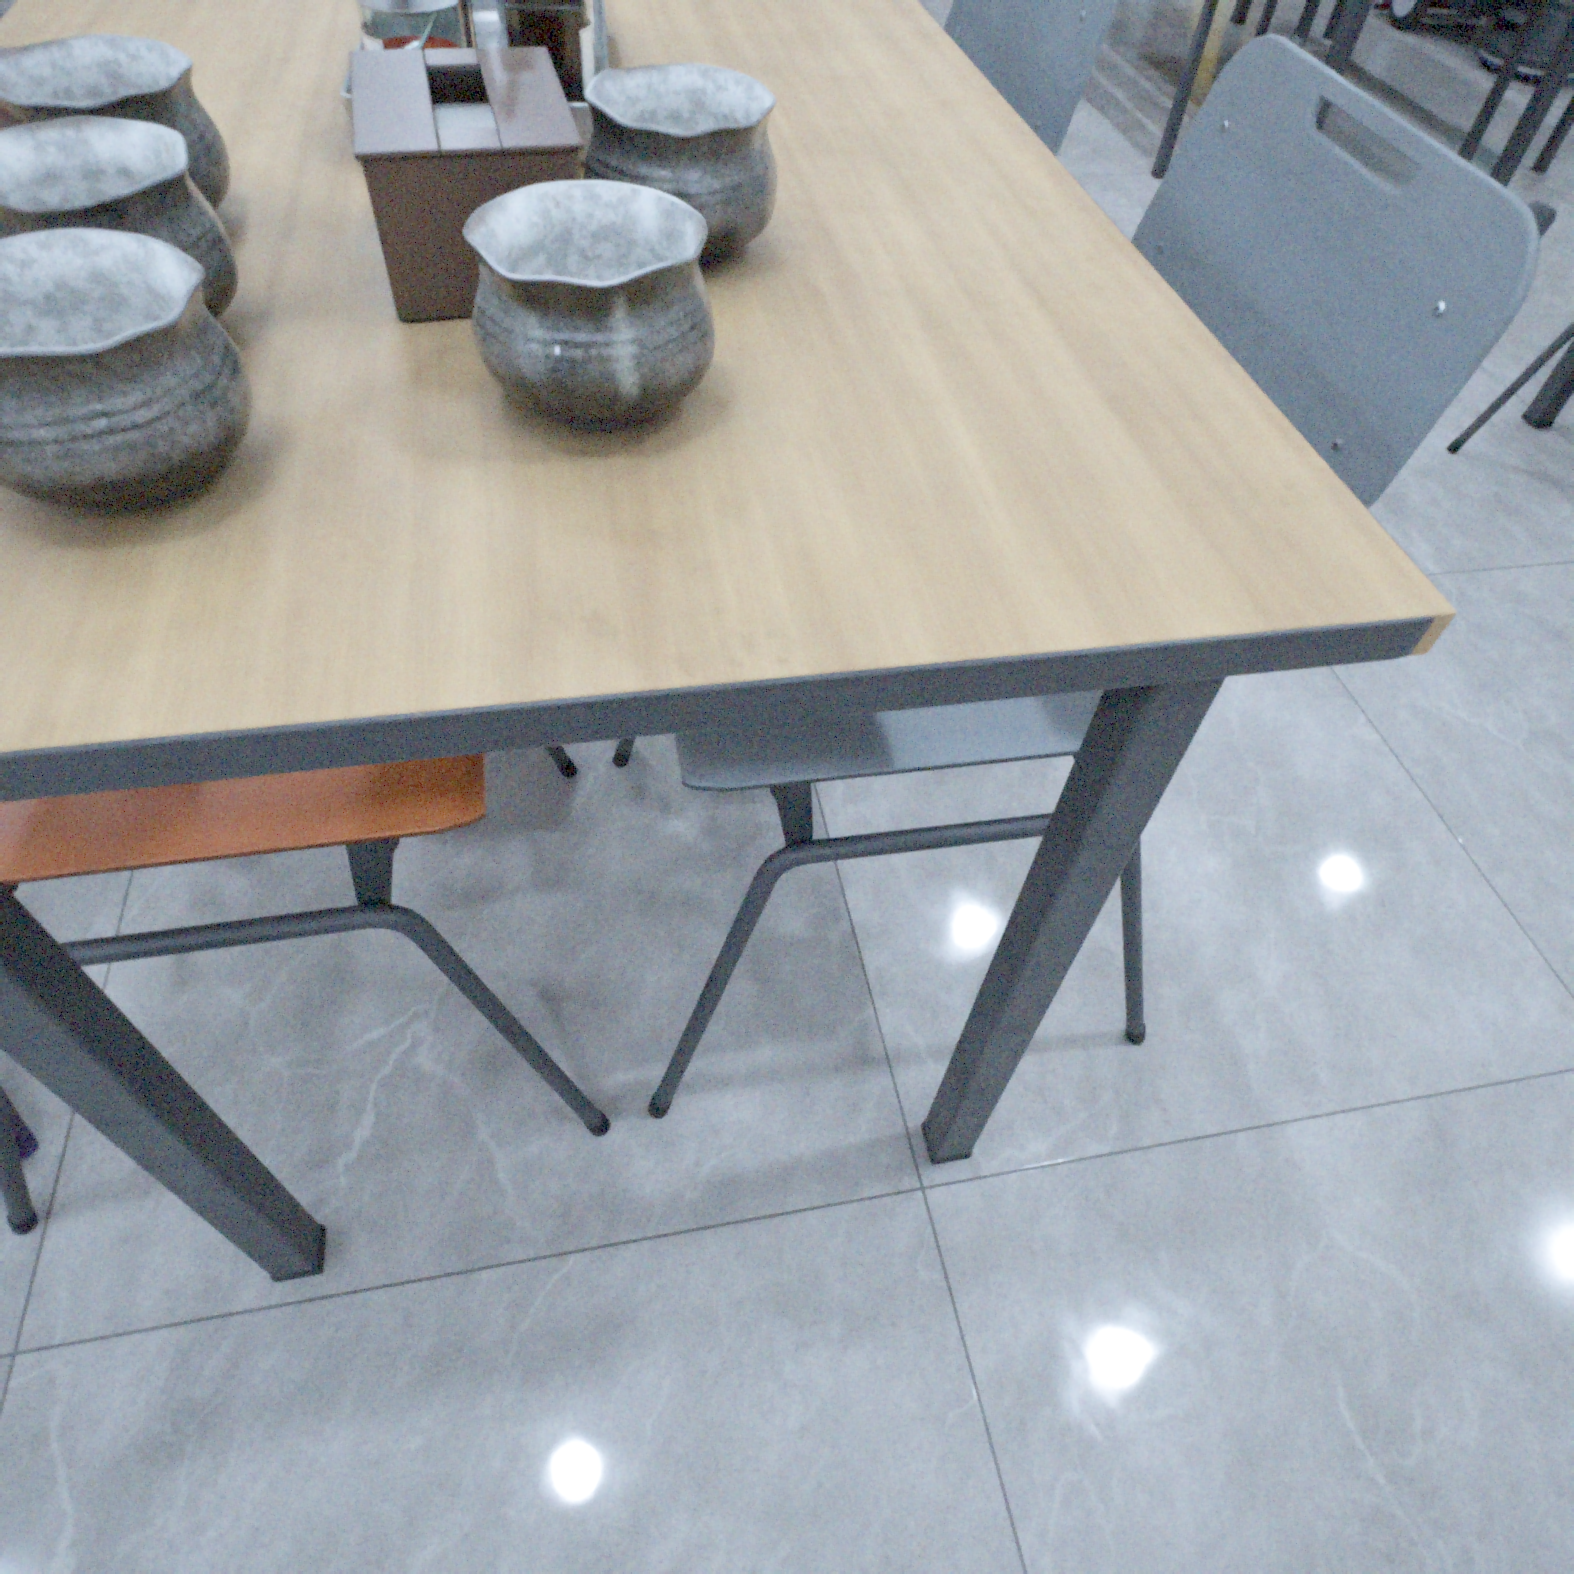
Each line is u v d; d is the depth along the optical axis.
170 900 1.166
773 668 0.390
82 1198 0.961
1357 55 3.489
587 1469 0.852
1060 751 0.786
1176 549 0.452
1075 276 0.616
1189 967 1.189
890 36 0.889
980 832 0.800
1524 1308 0.974
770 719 0.402
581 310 0.424
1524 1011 1.178
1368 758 1.416
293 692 0.368
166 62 0.556
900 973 1.162
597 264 0.502
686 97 0.590
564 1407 0.878
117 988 1.095
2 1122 0.813
